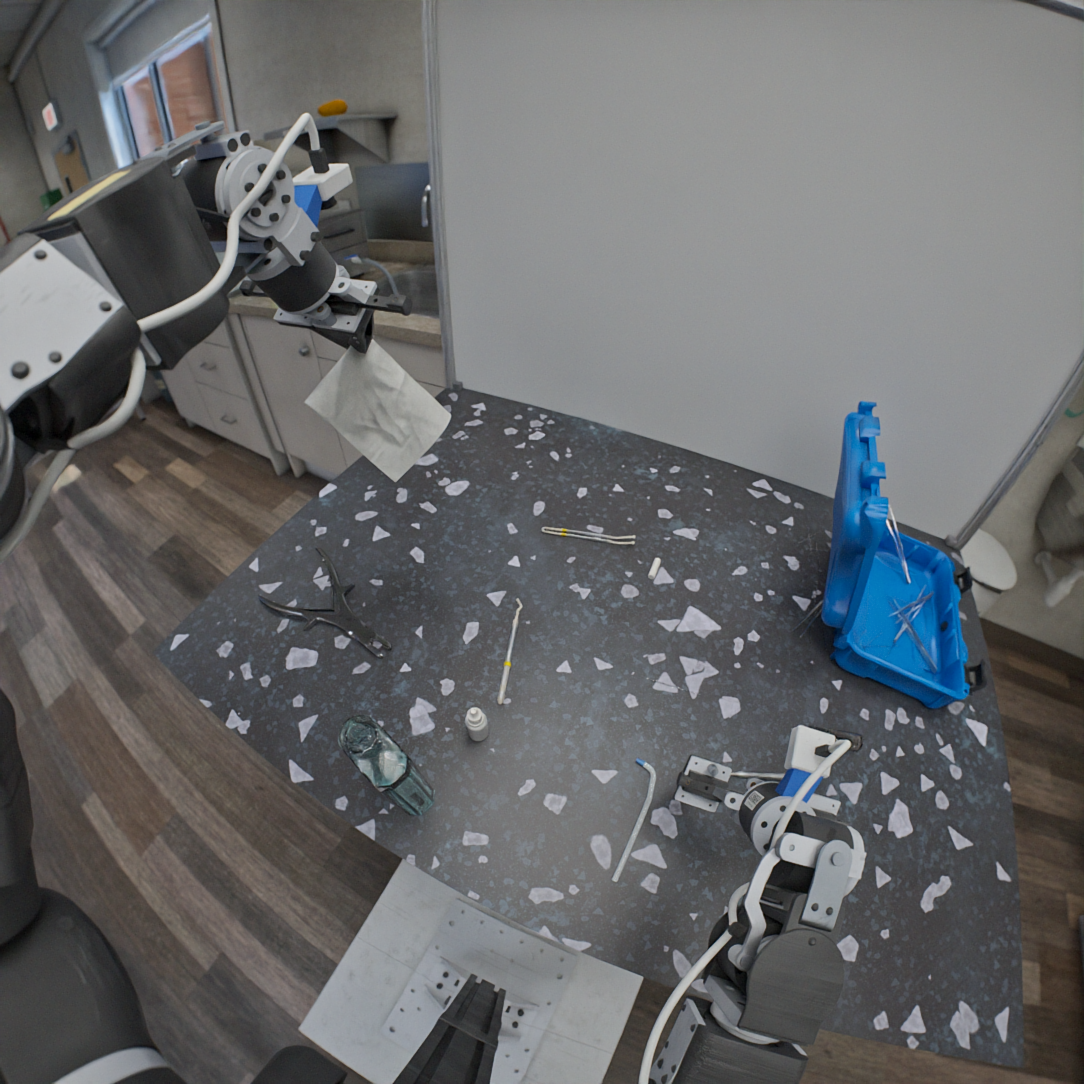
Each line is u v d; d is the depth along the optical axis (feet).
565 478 2.805
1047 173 1.118
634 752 1.622
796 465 2.744
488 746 1.635
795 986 0.565
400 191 4.936
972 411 1.954
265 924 2.687
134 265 0.483
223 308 0.673
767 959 0.606
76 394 0.413
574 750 1.630
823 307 2.086
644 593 2.186
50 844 2.675
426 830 1.390
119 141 6.541
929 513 2.439
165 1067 0.245
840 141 1.540
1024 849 2.757
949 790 1.367
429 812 1.439
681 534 2.480
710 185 1.964
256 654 1.854
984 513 2.171
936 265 1.653
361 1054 1.344
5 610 4.538
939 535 2.482
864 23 1.148
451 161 2.428
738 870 1.275
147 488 6.636
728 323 2.403
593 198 2.270
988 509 2.155
